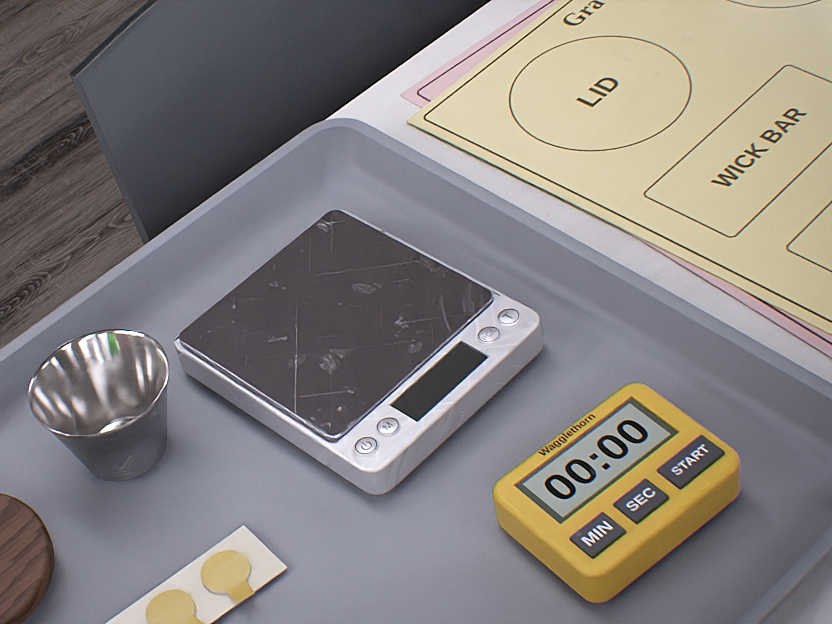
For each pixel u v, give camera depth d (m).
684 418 0.663
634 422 0.668
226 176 0.944
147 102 0.892
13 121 2.238
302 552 0.688
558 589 0.647
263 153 0.961
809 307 0.717
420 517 0.687
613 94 0.846
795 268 0.735
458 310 0.735
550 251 0.753
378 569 0.674
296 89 0.968
